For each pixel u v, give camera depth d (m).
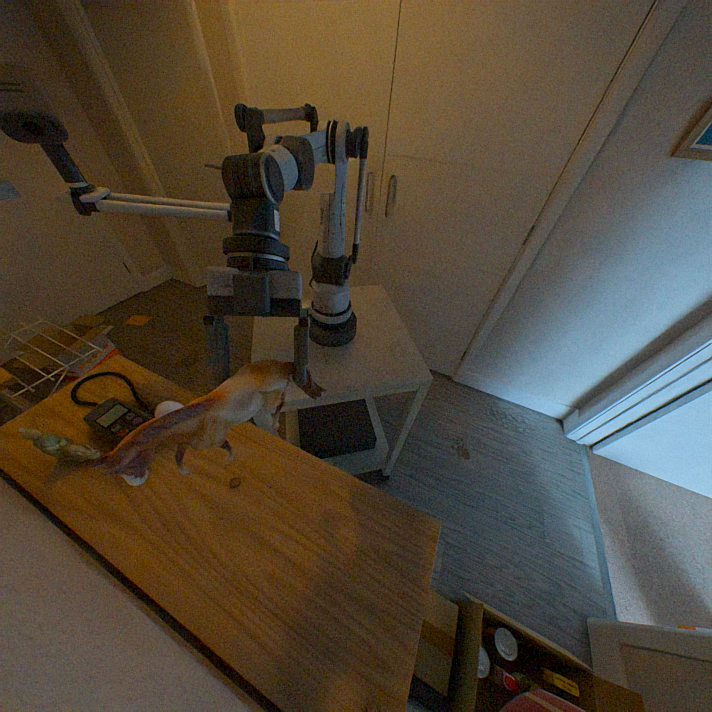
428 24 0.824
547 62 0.774
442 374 1.828
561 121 0.837
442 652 0.825
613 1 0.668
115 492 0.484
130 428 0.529
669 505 1.294
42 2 1.313
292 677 0.343
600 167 0.864
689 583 1.084
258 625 0.374
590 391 1.417
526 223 1.052
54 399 0.613
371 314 0.867
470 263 1.249
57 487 0.485
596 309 1.144
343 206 0.554
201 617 0.377
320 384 0.653
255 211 0.250
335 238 0.578
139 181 1.866
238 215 0.251
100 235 1.950
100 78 1.442
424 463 1.382
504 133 0.911
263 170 0.240
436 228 1.212
